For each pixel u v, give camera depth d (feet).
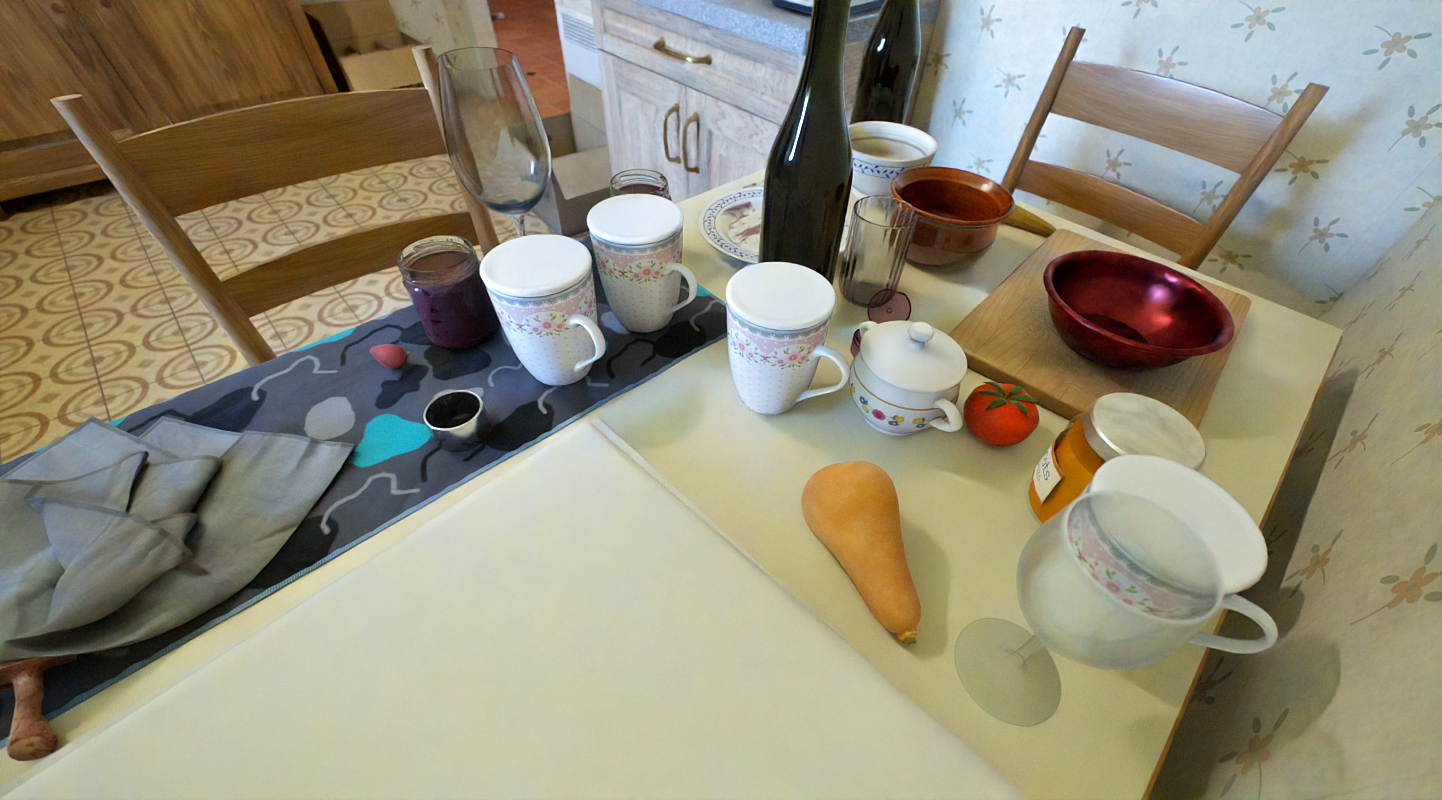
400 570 1.189
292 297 2.489
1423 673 0.848
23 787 0.908
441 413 1.516
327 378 1.647
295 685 1.028
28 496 1.288
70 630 1.075
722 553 1.248
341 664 1.056
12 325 5.351
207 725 0.979
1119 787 1.023
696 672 1.073
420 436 1.512
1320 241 3.152
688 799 0.935
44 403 4.705
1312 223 3.141
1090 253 1.874
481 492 1.332
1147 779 1.034
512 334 1.487
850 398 1.685
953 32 3.997
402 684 1.037
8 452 4.352
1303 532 1.536
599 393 1.650
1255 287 3.461
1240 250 3.426
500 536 1.254
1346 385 2.062
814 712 1.034
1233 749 1.135
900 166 2.325
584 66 6.883
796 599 1.184
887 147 2.652
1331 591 1.217
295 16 7.330
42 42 6.084
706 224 2.248
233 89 7.306
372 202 7.246
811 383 1.723
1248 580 0.912
